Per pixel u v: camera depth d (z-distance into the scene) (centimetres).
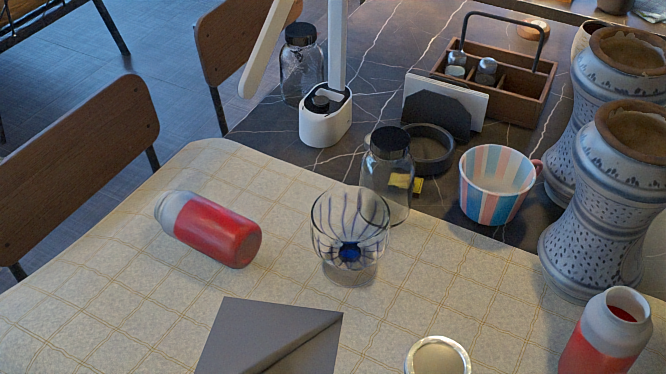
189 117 234.4
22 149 95.4
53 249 187.3
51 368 76.5
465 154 95.0
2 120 232.1
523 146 109.5
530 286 87.1
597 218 74.9
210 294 85.5
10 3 212.0
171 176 103.5
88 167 107.9
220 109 139.6
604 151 69.6
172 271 88.3
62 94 244.3
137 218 95.6
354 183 102.2
